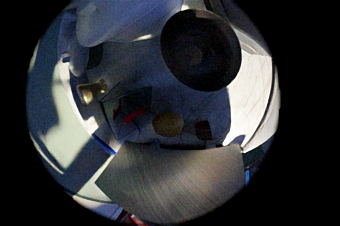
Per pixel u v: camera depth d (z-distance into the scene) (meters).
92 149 0.181
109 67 0.143
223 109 0.096
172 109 0.136
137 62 0.117
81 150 0.140
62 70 0.104
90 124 0.193
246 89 0.060
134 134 0.178
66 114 0.127
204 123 0.112
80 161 0.116
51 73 0.071
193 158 0.054
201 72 0.060
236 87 0.071
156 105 0.145
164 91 0.125
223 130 0.112
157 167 0.057
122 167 0.062
